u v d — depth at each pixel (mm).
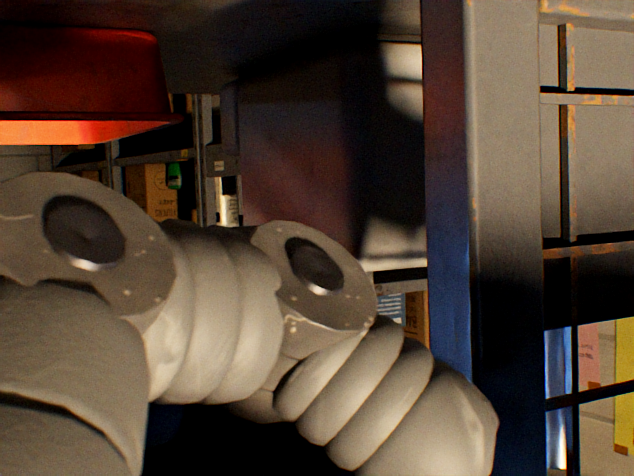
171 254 62
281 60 602
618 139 306
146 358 57
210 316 62
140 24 455
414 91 505
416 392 68
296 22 465
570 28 285
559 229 292
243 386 66
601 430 2116
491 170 254
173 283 60
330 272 71
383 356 69
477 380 255
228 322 63
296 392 69
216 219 3136
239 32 489
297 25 474
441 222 263
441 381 70
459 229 256
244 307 64
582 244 298
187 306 61
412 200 508
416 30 503
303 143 543
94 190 62
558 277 293
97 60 456
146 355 57
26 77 438
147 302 57
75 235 57
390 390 68
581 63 294
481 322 254
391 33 510
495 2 252
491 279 255
